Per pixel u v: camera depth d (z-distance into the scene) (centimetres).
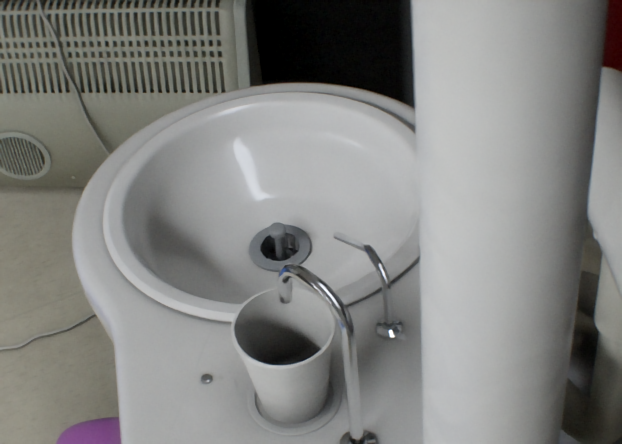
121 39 218.0
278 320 89.4
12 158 237.4
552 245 43.1
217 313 96.2
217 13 217.5
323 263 106.6
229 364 93.7
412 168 105.6
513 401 49.3
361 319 95.3
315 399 88.0
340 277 104.1
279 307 88.6
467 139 39.6
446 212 42.8
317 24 227.3
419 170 43.5
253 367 84.6
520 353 47.1
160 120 112.2
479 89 37.9
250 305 87.3
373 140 109.4
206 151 111.7
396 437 88.2
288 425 89.7
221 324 96.3
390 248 103.4
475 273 44.1
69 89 224.8
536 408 50.2
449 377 49.5
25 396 219.5
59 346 226.2
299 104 111.2
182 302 97.1
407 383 91.1
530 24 35.7
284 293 81.6
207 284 104.6
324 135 111.7
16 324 230.5
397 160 107.6
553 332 47.0
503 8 35.4
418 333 94.0
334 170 111.1
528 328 46.1
